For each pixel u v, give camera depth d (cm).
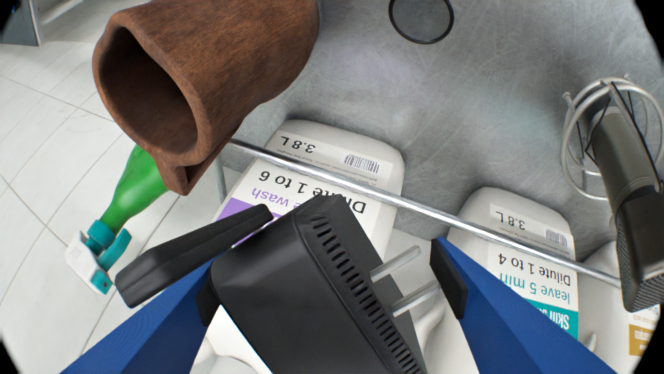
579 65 20.6
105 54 15.2
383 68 29.4
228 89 17.1
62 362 25.7
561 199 31.1
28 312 27.9
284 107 36.9
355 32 27.7
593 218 30.5
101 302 32.8
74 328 29.3
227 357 22.7
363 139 35.0
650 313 22.4
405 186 39.1
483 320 6.3
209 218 43.7
